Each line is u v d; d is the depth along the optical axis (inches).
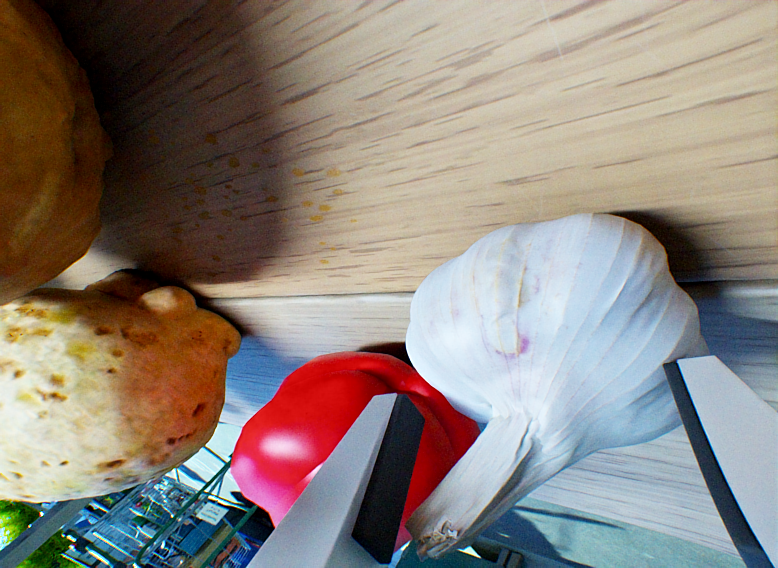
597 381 3.23
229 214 6.42
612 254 3.12
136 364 7.45
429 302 3.71
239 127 5.21
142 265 8.95
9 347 7.10
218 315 8.83
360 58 4.01
